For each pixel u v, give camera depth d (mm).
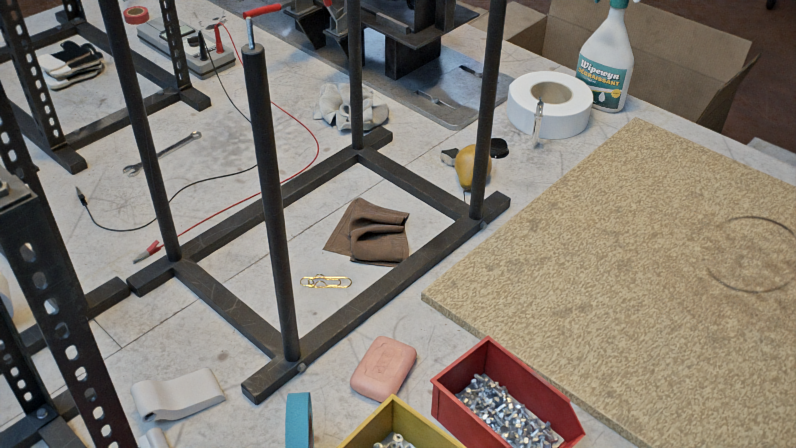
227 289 1102
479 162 1140
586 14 2565
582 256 1161
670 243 1184
